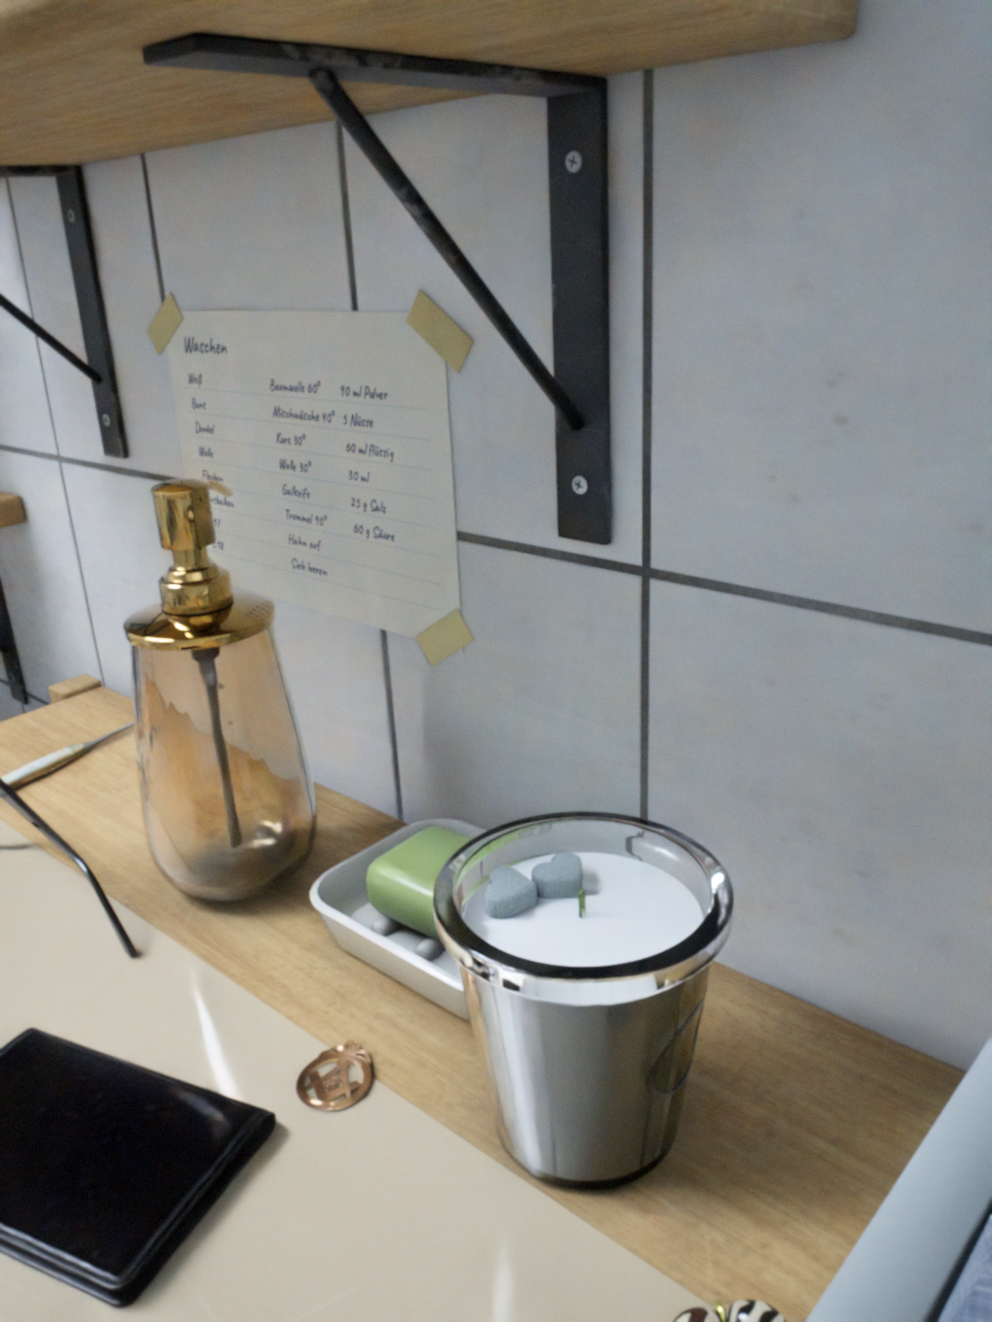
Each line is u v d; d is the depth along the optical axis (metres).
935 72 0.285
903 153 0.298
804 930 0.406
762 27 0.272
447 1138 0.352
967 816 0.347
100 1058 0.380
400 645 0.517
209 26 0.238
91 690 0.732
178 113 0.384
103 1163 0.335
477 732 0.499
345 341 0.475
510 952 0.311
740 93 0.323
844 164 0.309
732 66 0.322
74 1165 0.335
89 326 0.610
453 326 0.429
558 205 0.374
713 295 0.350
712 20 0.260
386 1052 0.392
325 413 0.499
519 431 0.425
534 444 0.422
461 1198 0.330
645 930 0.318
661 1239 0.313
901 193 0.301
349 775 0.581
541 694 0.463
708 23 0.264
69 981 0.438
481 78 0.311
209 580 0.444
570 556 0.428
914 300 0.308
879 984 0.391
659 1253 0.309
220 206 0.506
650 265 0.363
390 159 0.303
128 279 0.577
